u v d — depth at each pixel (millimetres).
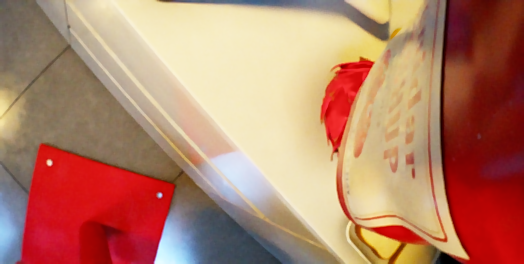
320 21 399
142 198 1142
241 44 352
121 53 506
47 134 989
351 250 436
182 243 1226
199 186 1141
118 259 1097
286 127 380
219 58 341
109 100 1091
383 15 335
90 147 1064
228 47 345
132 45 428
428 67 55
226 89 346
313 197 401
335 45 410
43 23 958
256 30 359
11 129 922
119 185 1103
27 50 938
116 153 1108
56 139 1005
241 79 353
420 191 55
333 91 352
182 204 1224
